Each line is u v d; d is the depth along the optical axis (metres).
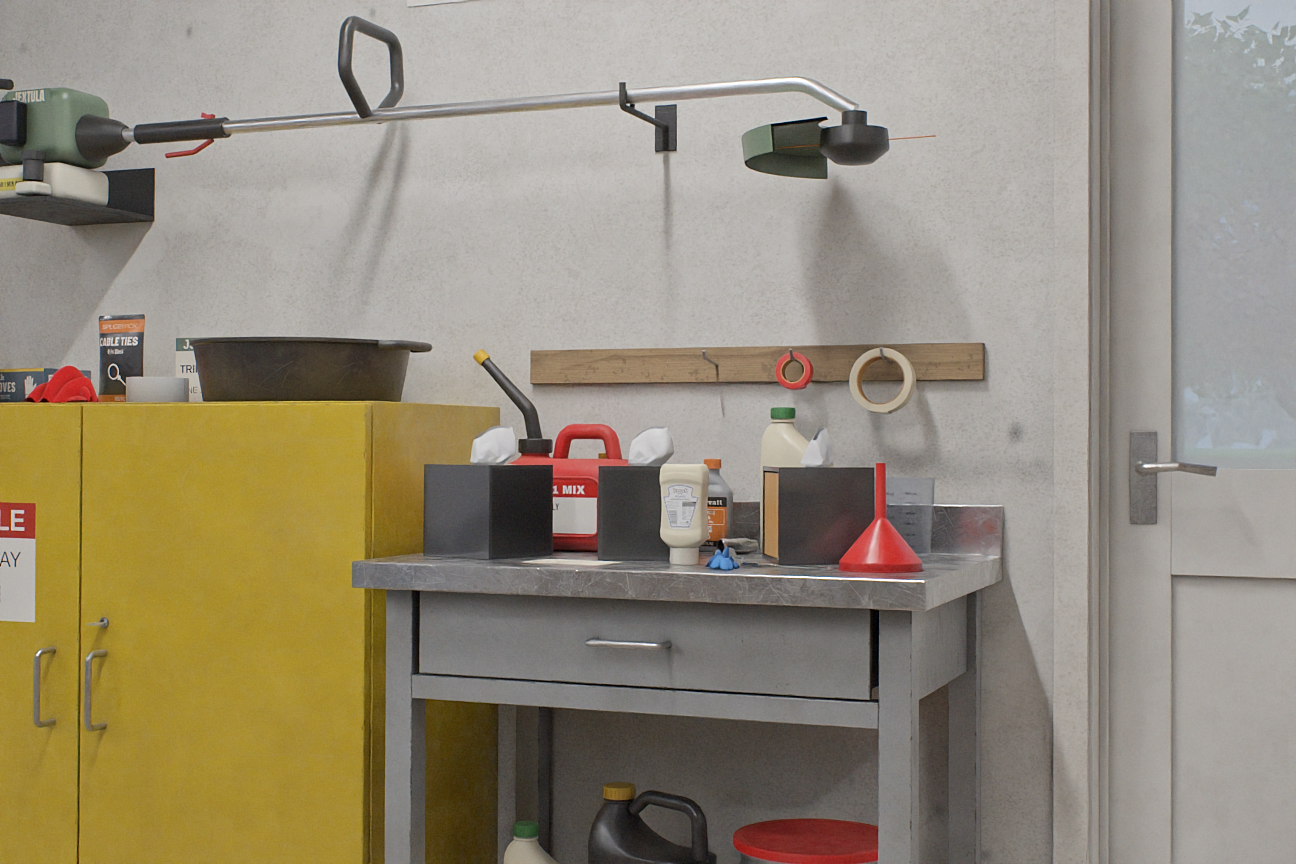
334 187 3.226
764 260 2.912
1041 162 2.744
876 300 2.840
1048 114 2.740
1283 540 2.704
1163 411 2.774
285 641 2.714
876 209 2.842
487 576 2.473
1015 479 2.752
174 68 3.364
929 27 2.813
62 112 3.165
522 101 2.877
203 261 3.333
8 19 3.517
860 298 2.850
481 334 3.108
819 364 2.858
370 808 2.679
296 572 2.708
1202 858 2.756
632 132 3.005
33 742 2.895
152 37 3.384
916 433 2.812
